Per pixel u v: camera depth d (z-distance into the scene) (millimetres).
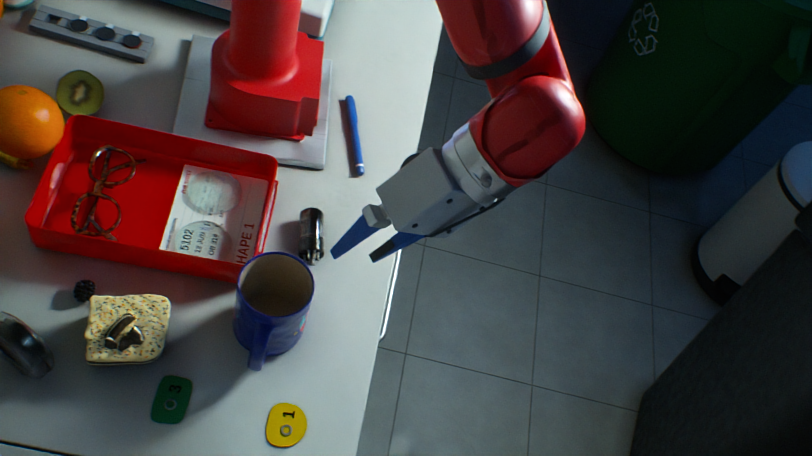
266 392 867
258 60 959
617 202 2371
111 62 1062
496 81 749
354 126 1088
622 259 2256
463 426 1867
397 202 726
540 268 2170
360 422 874
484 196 717
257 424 846
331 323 931
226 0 1104
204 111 1039
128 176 942
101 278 894
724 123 2254
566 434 1920
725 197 2489
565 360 2031
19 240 896
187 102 1040
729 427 1430
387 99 1146
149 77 1063
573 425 1937
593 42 2747
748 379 1441
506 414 1910
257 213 979
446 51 2549
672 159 2399
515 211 2259
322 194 1028
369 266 986
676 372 1838
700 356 1731
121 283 896
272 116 1012
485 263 2136
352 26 1210
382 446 1794
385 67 1180
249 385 867
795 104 2818
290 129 1033
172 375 851
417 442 1819
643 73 2243
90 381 830
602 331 2107
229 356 880
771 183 2032
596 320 2121
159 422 822
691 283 2269
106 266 903
